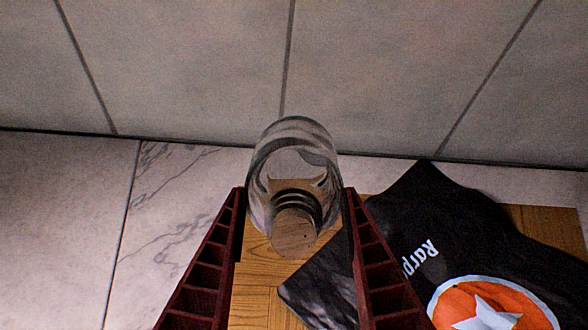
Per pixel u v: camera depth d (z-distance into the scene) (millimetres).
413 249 563
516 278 555
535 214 611
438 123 568
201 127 592
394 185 612
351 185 609
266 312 529
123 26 448
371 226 164
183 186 590
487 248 580
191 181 594
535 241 586
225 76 506
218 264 160
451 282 558
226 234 165
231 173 603
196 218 573
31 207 562
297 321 527
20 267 530
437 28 437
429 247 564
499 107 537
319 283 542
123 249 548
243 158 614
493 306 528
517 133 581
